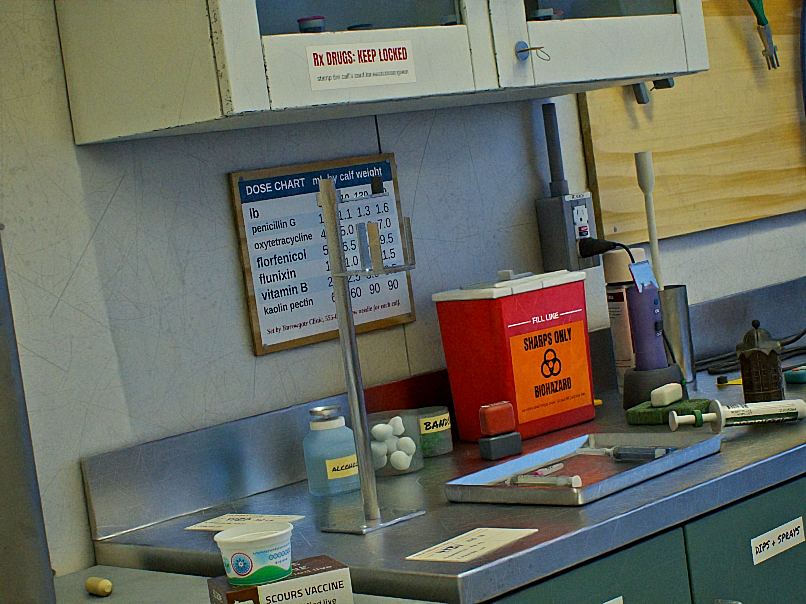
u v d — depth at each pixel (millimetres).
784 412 2247
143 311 2171
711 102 3004
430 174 2539
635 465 2095
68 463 2084
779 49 3160
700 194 2969
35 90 2074
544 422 2431
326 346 2383
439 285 2542
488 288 2415
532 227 2692
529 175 2692
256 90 1920
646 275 2548
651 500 1894
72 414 2091
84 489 2098
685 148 2945
